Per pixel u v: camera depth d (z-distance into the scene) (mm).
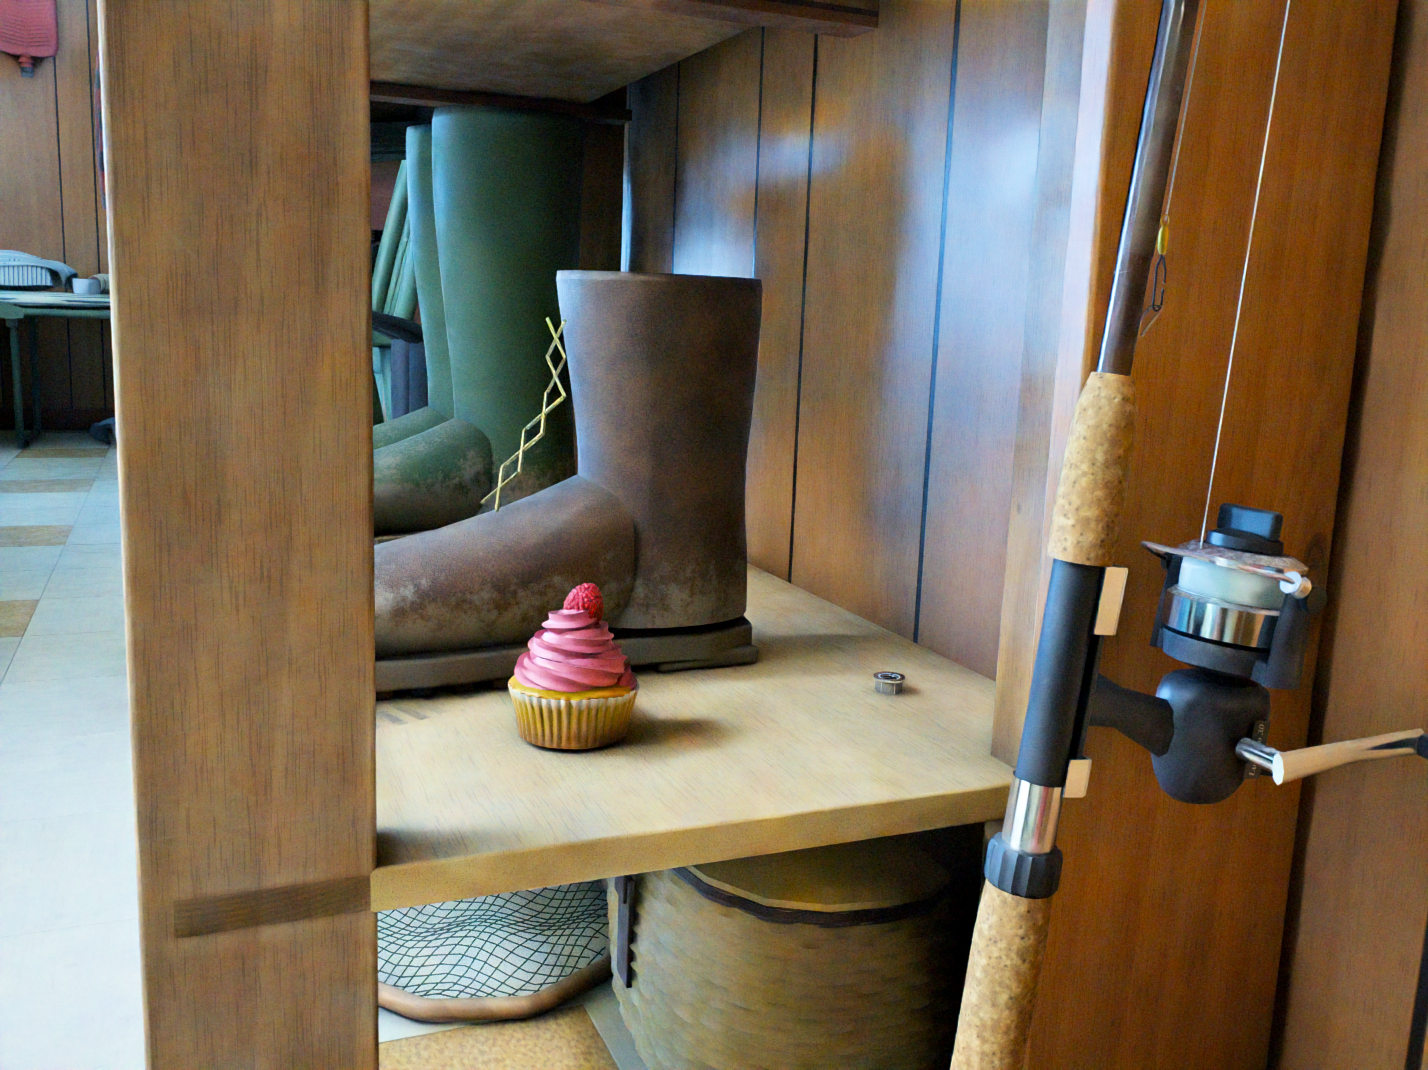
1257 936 572
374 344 1726
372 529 461
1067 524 419
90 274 4188
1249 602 442
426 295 1179
